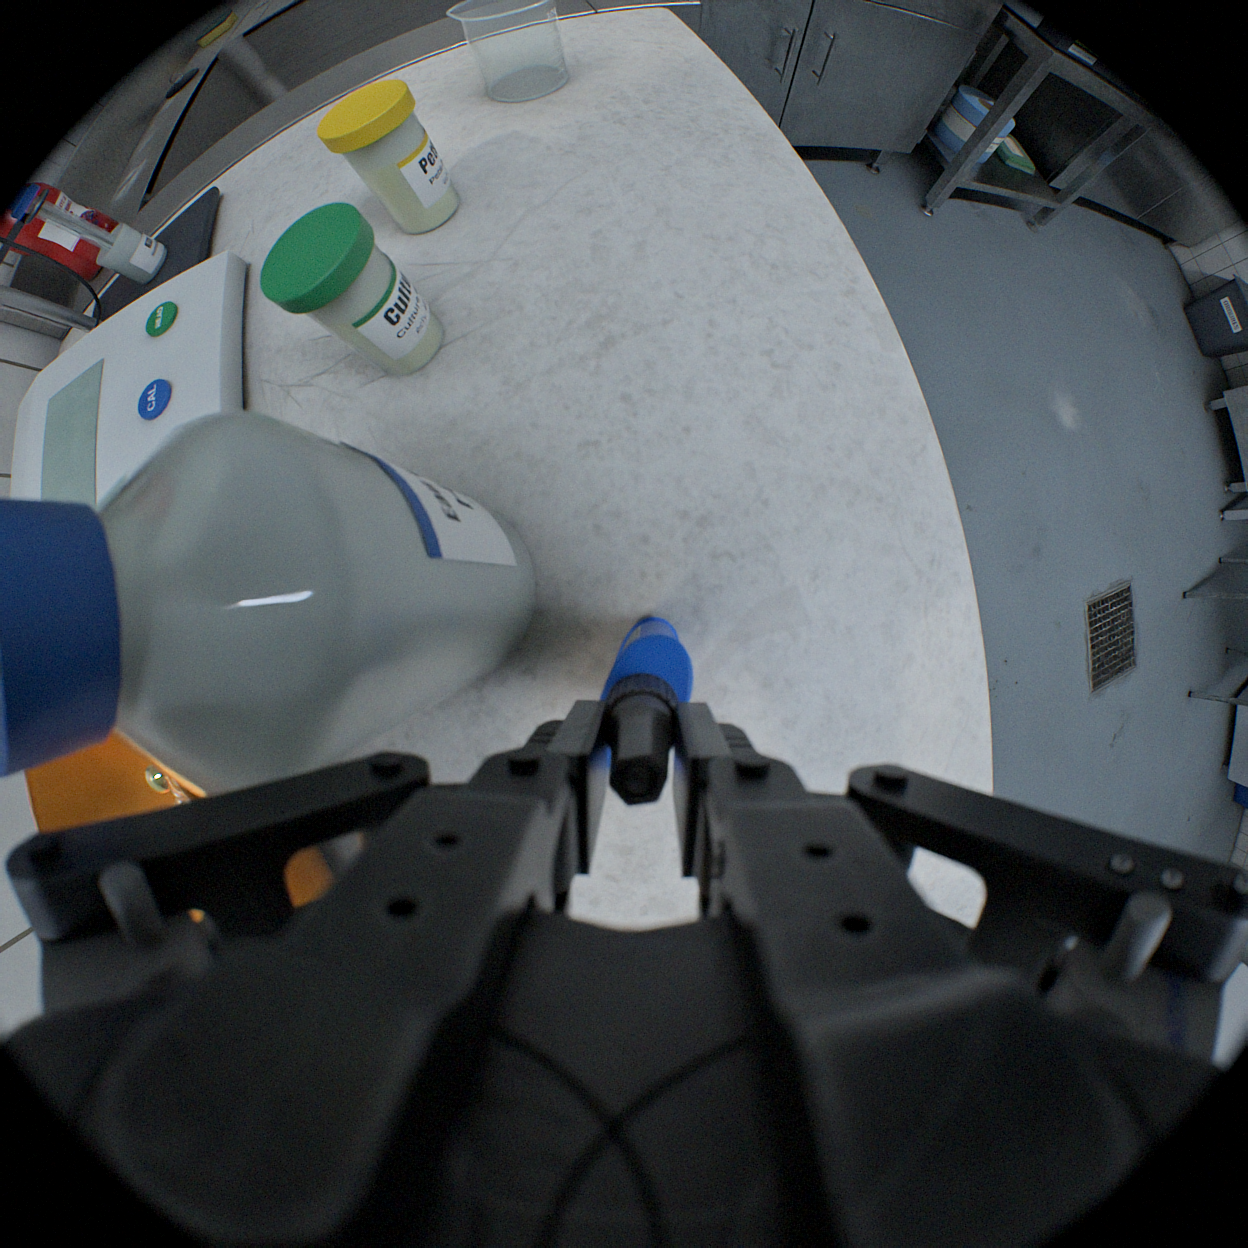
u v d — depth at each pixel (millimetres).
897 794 52
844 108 612
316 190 167
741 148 157
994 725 1065
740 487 178
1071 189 584
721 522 179
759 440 175
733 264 167
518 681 190
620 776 79
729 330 171
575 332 173
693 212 164
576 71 152
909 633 180
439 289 173
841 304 166
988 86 560
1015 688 1051
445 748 195
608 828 195
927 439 170
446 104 158
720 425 175
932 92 479
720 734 81
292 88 300
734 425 175
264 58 201
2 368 120
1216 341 672
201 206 153
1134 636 1005
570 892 65
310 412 182
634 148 160
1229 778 926
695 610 184
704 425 176
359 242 99
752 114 152
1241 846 961
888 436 171
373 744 197
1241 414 631
